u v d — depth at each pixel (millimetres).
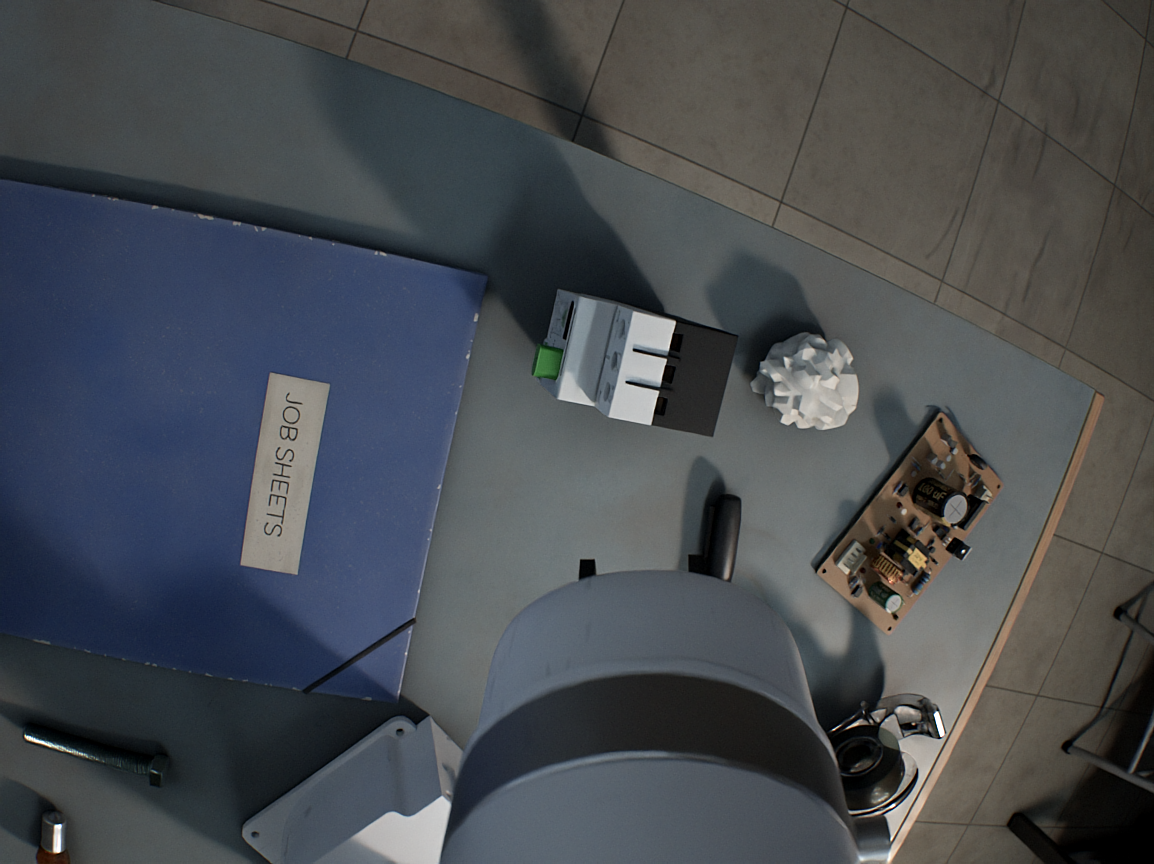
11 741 420
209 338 391
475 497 448
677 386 360
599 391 372
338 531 428
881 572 499
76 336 375
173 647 422
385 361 413
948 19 1230
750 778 124
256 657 434
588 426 453
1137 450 1538
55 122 355
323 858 396
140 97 363
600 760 128
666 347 355
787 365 443
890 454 500
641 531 475
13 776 425
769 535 494
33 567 395
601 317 369
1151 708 1765
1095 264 1406
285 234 388
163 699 436
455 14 1076
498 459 446
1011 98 1288
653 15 1134
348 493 424
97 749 423
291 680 441
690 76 1167
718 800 119
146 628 416
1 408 373
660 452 466
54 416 381
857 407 487
